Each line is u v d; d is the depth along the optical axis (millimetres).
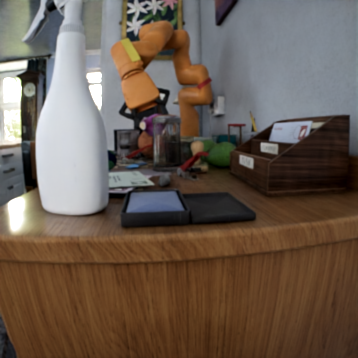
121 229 263
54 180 298
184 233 254
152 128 721
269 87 782
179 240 250
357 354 336
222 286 275
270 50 748
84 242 240
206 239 254
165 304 271
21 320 254
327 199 362
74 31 286
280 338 301
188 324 278
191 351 286
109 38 1668
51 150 293
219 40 1292
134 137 978
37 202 363
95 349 271
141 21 1671
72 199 299
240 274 276
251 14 854
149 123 716
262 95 839
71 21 284
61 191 299
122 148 1046
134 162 862
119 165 805
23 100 4455
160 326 275
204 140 913
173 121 633
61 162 293
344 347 326
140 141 931
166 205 301
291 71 642
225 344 290
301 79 599
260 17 785
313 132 382
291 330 301
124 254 246
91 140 294
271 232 262
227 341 290
